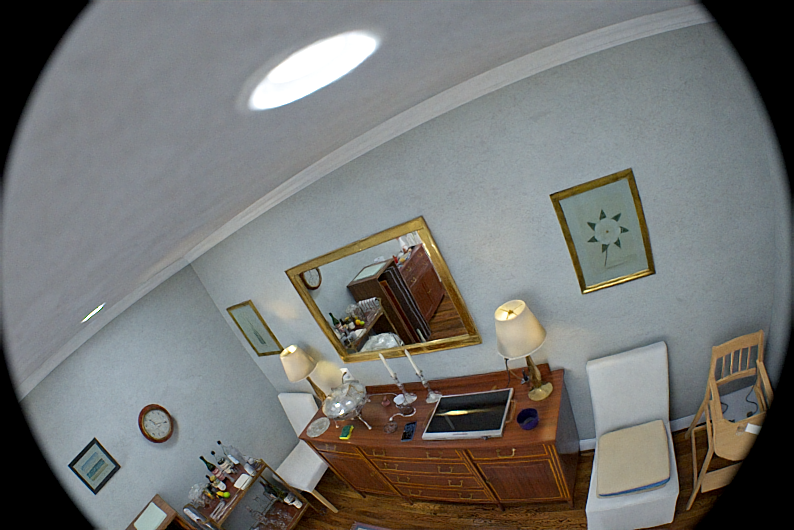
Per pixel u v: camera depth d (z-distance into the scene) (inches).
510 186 59.63
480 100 54.52
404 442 75.39
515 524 71.42
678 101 39.54
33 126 4.12
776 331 40.20
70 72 3.91
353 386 89.26
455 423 71.82
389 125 60.90
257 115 16.49
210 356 108.44
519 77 49.80
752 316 46.12
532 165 56.30
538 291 66.65
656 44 36.75
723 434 36.09
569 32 34.29
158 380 89.83
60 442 53.94
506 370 77.41
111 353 78.97
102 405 70.86
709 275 48.94
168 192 19.41
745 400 41.35
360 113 35.68
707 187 43.07
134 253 31.24
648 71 39.84
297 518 93.39
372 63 18.10
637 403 58.92
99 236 16.05
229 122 14.79
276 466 113.92
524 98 51.43
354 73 18.49
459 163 61.37
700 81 35.63
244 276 100.58
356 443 82.13
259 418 116.13
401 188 68.12
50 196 7.37
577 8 20.86
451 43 21.08
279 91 15.96
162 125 10.01
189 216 35.13
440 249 71.06
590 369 63.67
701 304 51.91
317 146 44.85
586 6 20.72
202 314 110.50
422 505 92.14
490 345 77.28
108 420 70.74
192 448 90.80
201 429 96.22
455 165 61.84
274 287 96.93
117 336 82.29
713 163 40.70
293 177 73.20
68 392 62.49
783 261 35.42
